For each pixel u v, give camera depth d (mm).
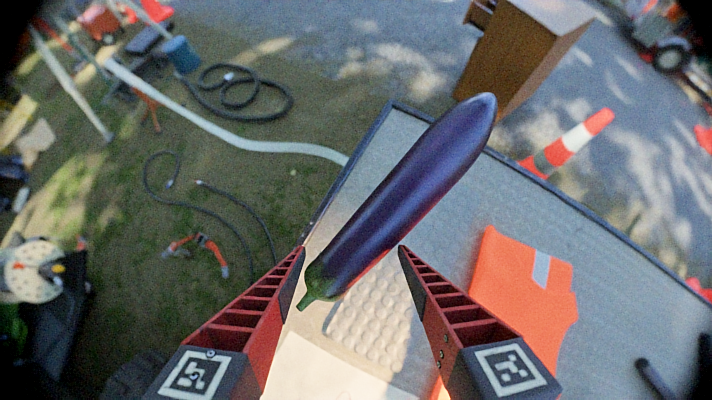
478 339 81
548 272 461
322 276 144
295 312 441
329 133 1704
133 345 1201
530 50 1005
